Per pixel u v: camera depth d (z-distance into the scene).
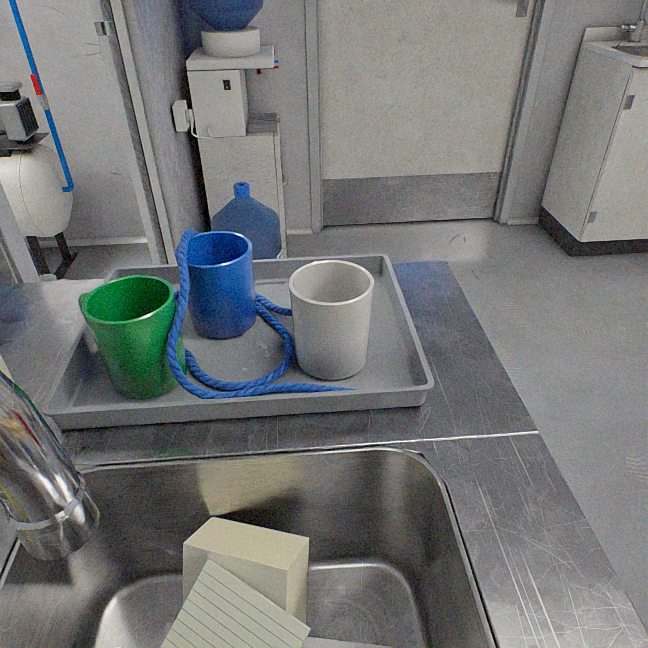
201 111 1.973
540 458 0.447
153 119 1.568
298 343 0.518
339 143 2.481
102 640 0.500
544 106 2.398
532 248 2.512
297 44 2.168
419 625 0.502
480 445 0.459
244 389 0.506
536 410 1.651
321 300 0.552
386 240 2.603
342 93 2.348
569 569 0.368
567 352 1.879
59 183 2.127
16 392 0.152
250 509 0.496
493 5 2.186
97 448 0.464
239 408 0.478
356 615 0.514
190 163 2.124
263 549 0.448
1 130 1.970
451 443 0.462
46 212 2.059
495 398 0.506
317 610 0.519
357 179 2.594
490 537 0.389
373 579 0.543
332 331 0.484
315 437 0.470
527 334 1.968
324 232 2.686
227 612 0.415
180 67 2.031
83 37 2.094
